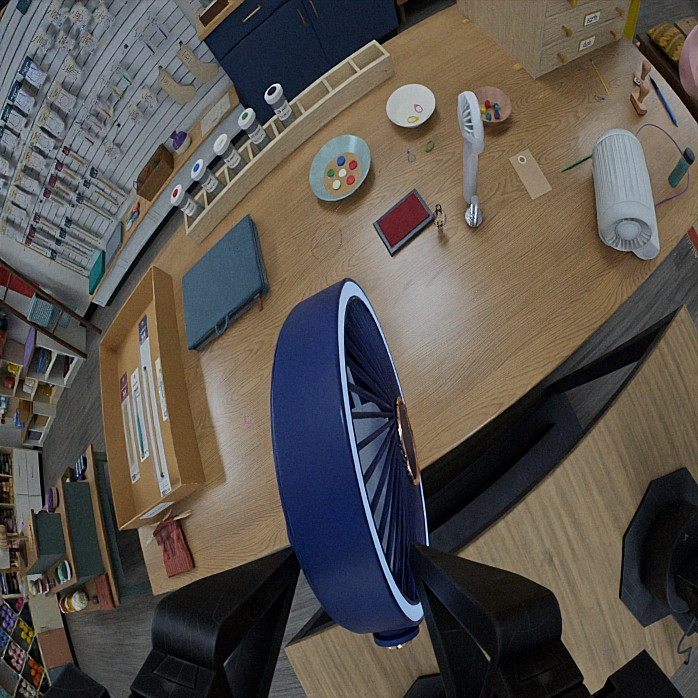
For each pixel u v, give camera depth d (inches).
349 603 3.86
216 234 27.77
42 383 107.48
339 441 3.78
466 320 18.49
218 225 27.92
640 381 13.01
